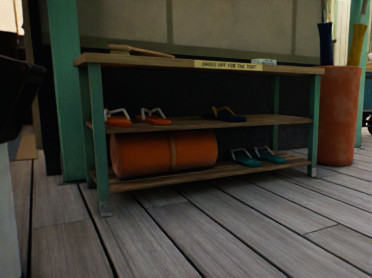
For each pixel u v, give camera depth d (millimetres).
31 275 665
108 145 1504
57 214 980
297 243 824
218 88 1776
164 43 1584
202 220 955
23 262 713
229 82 1805
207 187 1272
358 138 2162
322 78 1595
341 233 886
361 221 969
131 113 1550
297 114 2108
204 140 1208
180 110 1678
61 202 1081
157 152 1104
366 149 2152
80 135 1284
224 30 1747
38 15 1299
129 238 834
